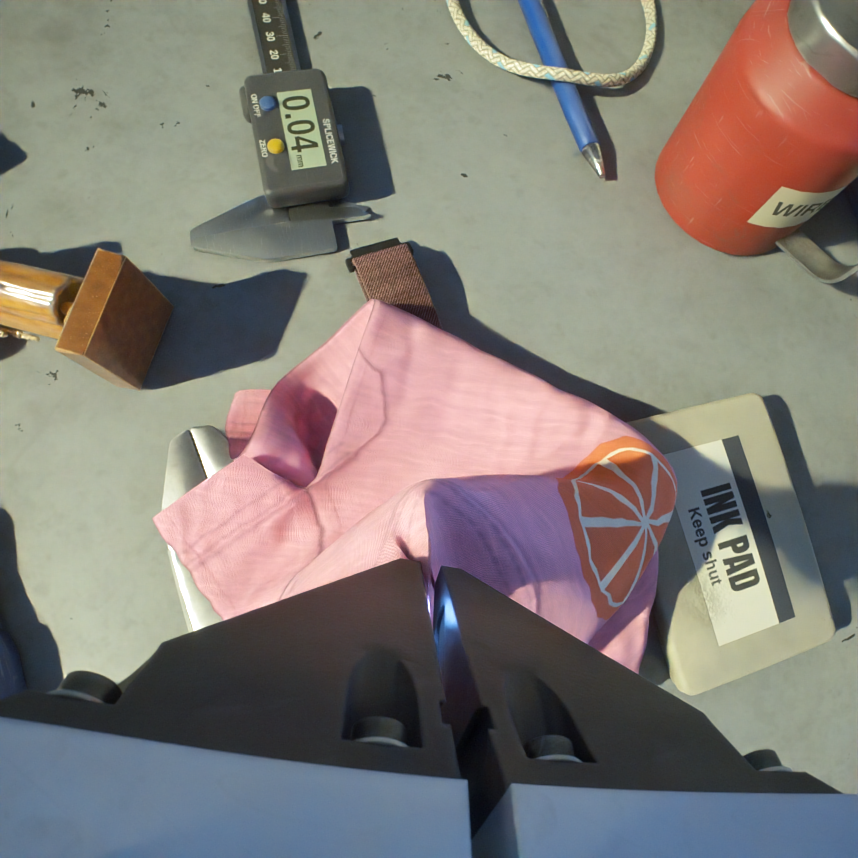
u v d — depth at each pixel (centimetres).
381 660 6.8
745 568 21.3
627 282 23.1
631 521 16.9
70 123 20.2
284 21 21.3
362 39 22.2
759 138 17.6
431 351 19.6
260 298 20.9
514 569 13.8
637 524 17.1
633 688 7.6
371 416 19.4
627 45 24.1
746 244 22.8
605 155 23.4
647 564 18.0
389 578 9.6
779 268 24.3
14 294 15.9
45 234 19.8
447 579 10.3
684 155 20.8
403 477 19.6
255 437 17.8
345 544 13.7
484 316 22.1
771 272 24.2
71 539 19.3
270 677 5.7
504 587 13.9
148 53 20.8
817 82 15.7
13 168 19.8
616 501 16.8
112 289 16.2
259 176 21.2
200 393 20.3
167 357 20.2
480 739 6.3
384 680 6.6
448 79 22.6
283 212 20.8
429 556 10.7
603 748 5.9
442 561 13.1
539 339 22.3
